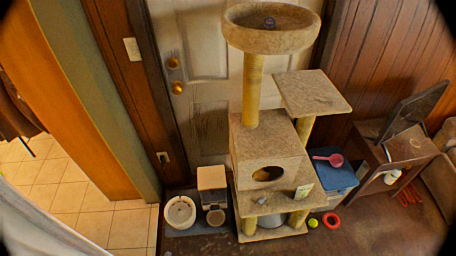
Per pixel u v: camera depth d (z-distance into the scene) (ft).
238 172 3.549
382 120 4.604
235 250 4.713
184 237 4.953
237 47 2.329
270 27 2.475
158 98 3.744
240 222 5.058
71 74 2.744
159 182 5.604
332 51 3.418
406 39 3.369
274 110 4.076
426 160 4.083
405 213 4.980
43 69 2.787
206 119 4.634
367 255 4.413
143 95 3.702
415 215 4.906
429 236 4.465
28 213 1.018
